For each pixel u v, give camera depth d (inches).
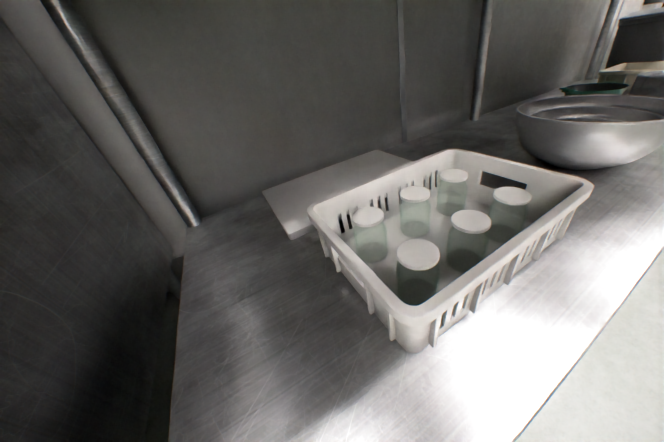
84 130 18.44
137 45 17.96
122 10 16.78
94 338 11.20
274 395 9.78
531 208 15.51
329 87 27.13
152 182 22.33
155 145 19.58
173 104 20.67
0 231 9.12
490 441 7.56
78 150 16.42
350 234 17.54
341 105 28.81
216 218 24.29
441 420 8.24
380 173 25.29
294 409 9.25
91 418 9.36
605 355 15.23
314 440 8.34
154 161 19.64
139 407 11.90
